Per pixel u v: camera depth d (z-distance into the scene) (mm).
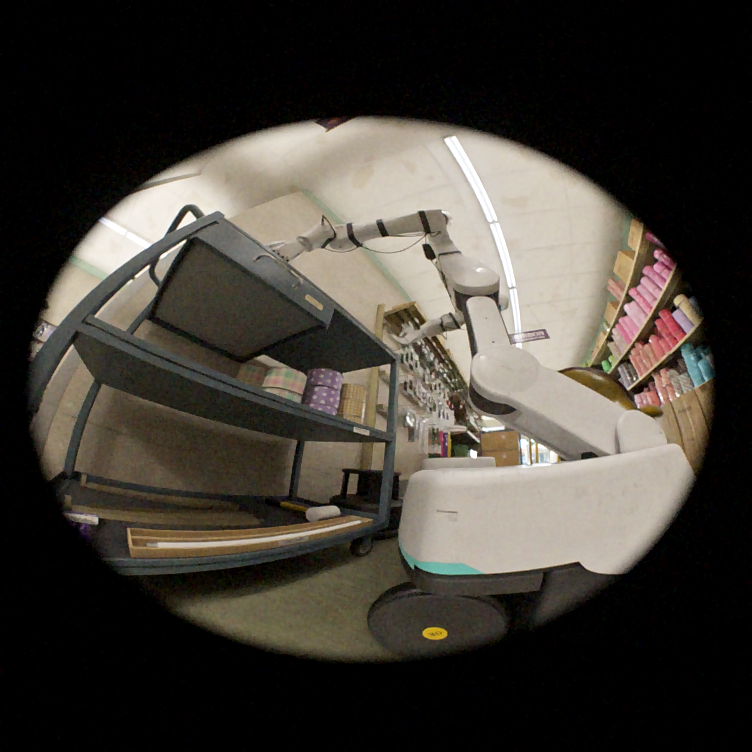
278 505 649
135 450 418
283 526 406
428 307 3272
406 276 2675
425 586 143
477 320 526
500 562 133
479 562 140
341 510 692
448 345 4305
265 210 933
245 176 1046
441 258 748
